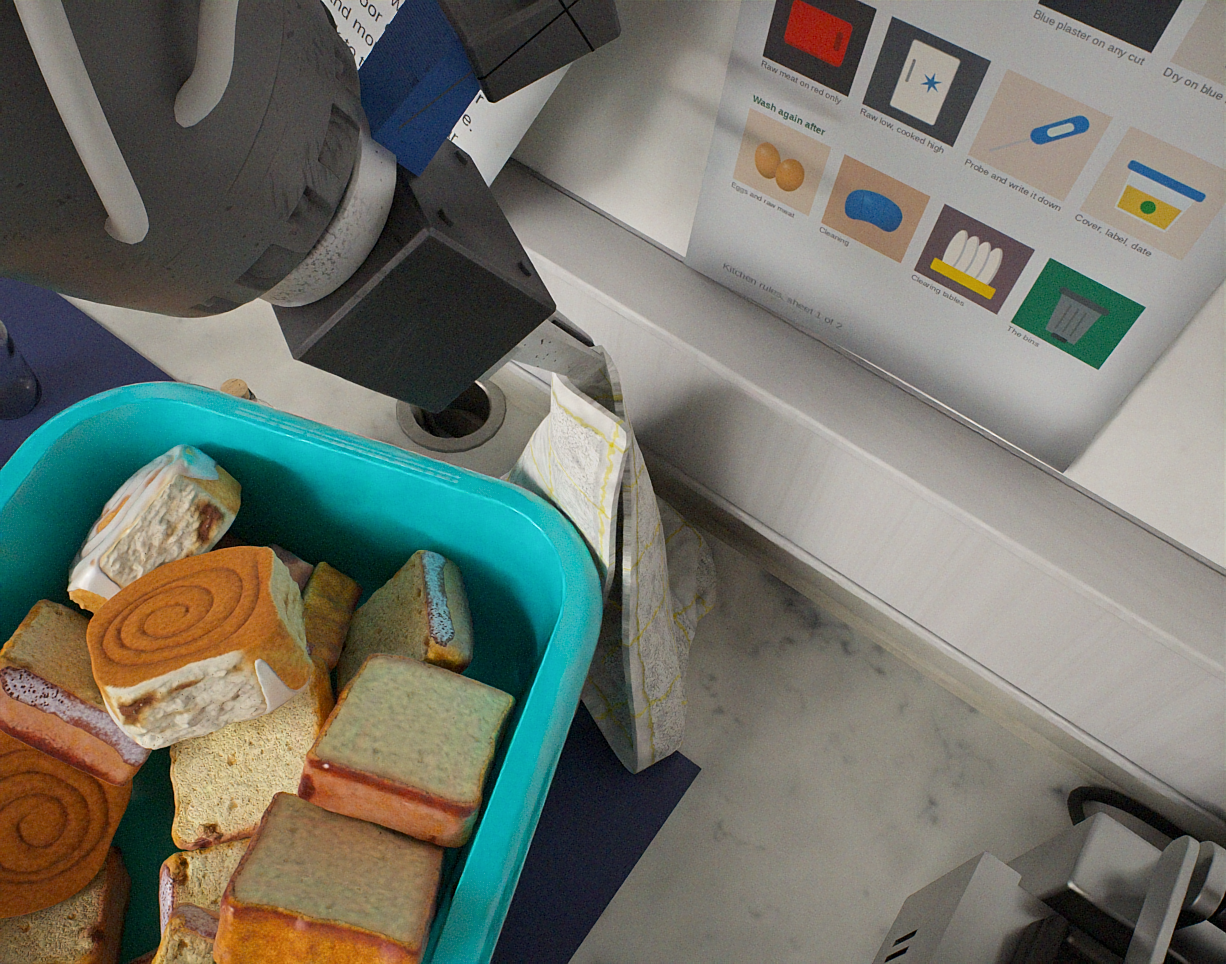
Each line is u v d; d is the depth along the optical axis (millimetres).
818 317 495
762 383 490
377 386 326
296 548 592
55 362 707
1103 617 451
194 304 257
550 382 605
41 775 461
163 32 201
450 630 501
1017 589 474
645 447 589
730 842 567
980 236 413
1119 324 401
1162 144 346
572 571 490
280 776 458
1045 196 385
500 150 482
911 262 442
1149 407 422
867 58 391
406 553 563
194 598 458
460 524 529
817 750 600
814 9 390
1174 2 316
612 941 534
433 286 300
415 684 470
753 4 404
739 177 466
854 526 518
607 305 517
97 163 189
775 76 420
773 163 450
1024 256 407
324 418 702
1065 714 515
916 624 541
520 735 444
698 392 523
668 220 522
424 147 292
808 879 559
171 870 432
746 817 575
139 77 200
